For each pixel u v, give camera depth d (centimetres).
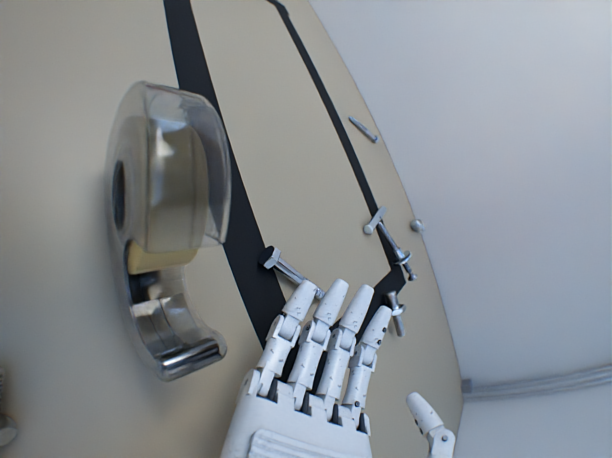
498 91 41.2
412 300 41.1
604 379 31.0
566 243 38.0
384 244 38.6
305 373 12.8
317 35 52.6
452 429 41.7
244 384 11.5
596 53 26.6
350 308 16.2
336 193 32.2
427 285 50.2
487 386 50.5
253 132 23.8
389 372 28.7
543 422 33.4
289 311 14.1
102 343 9.8
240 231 19.1
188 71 19.5
